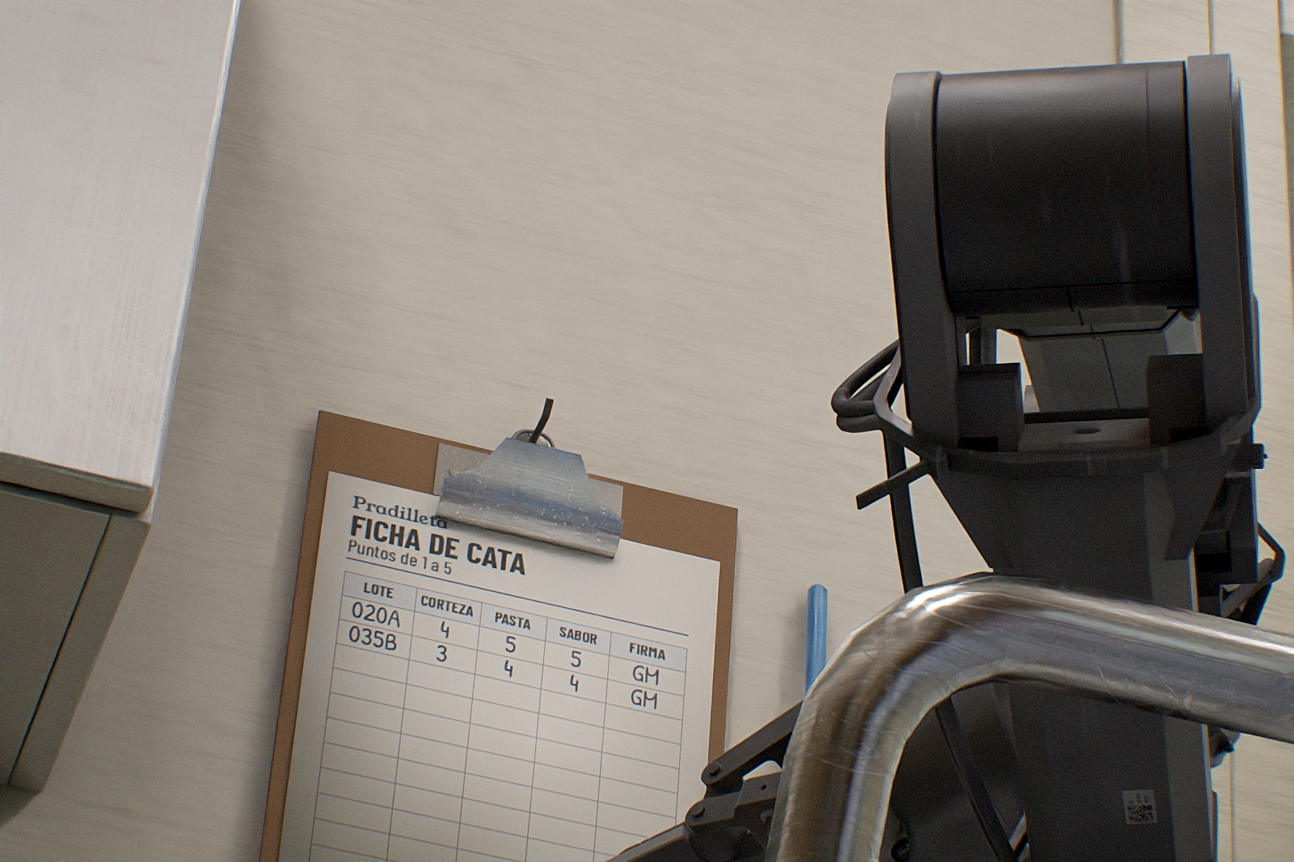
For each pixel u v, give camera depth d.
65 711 1.665
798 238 2.063
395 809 1.781
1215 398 0.872
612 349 1.982
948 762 1.163
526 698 1.838
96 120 1.603
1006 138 0.865
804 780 0.797
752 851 1.251
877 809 0.798
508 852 1.788
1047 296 0.877
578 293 1.994
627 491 1.926
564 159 2.040
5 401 1.514
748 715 1.887
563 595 1.878
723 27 2.129
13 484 1.519
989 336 0.966
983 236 0.867
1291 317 2.144
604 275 2.006
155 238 1.580
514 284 1.984
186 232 1.587
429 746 1.805
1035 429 0.909
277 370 1.906
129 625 1.800
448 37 2.060
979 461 0.872
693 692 1.871
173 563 1.826
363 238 1.968
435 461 1.898
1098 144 0.860
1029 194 0.862
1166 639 0.819
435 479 1.891
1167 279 0.868
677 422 1.970
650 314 2.002
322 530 1.852
